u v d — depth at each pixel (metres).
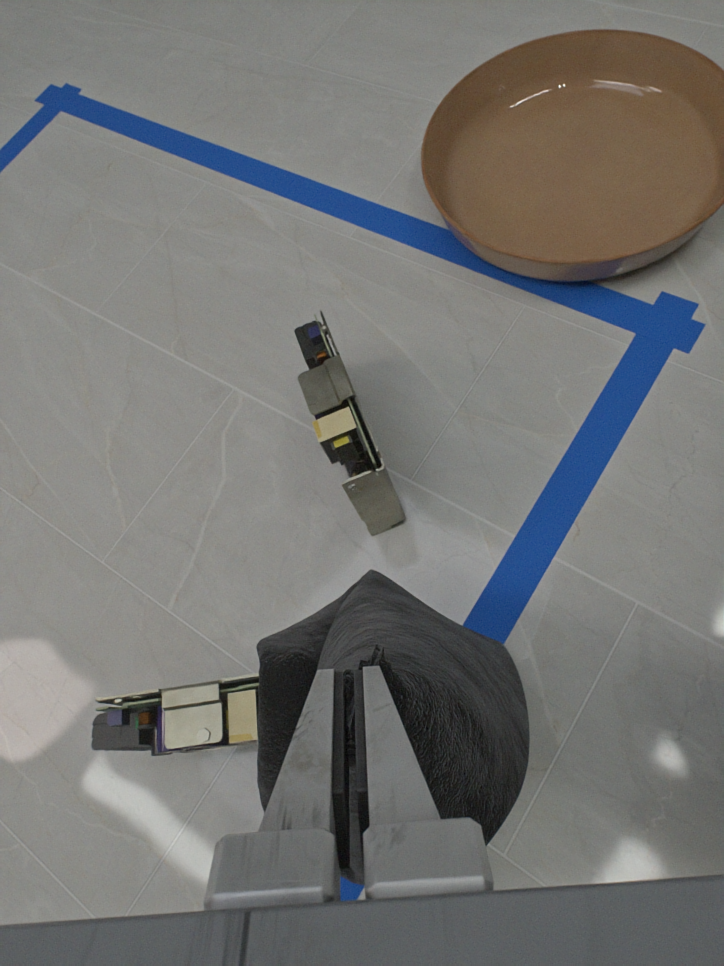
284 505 0.390
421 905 0.075
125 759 0.350
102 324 0.474
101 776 0.349
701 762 0.300
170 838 0.330
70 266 0.503
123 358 0.458
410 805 0.102
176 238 0.493
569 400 0.381
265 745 0.262
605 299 0.402
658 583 0.333
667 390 0.372
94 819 0.341
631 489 0.354
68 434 0.441
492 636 0.338
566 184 0.434
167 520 0.401
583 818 0.300
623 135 0.441
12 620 0.395
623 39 0.438
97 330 0.473
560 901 0.074
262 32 0.570
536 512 0.359
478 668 0.220
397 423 0.397
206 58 0.571
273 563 0.377
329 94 0.523
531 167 0.445
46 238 0.521
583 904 0.074
